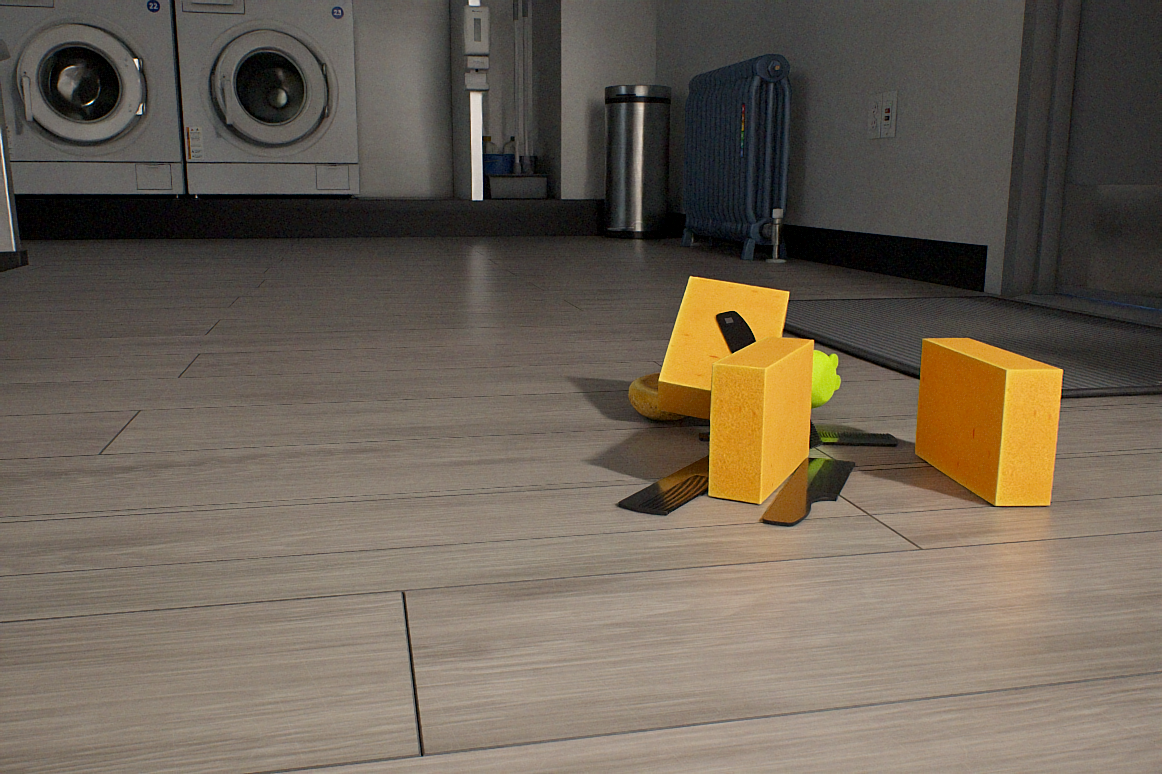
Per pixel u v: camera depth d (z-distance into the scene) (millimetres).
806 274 2623
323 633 543
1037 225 2098
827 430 987
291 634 541
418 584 609
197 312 1839
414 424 1005
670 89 4149
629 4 4476
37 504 755
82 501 763
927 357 870
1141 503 767
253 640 534
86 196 4732
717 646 529
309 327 1658
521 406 1087
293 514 735
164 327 1652
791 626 553
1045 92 2044
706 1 3874
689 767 420
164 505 754
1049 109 2053
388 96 4927
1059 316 1775
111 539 683
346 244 3756
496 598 589
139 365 1317
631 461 876
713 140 3330
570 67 4475
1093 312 1882
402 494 782
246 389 1169
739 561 647
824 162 2954
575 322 1727
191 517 727
